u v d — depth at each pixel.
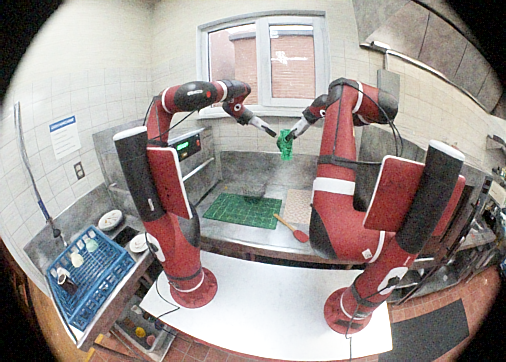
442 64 0.360
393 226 0.257
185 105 0.447
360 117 0.489
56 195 0.486
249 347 0.350
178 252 0.410
